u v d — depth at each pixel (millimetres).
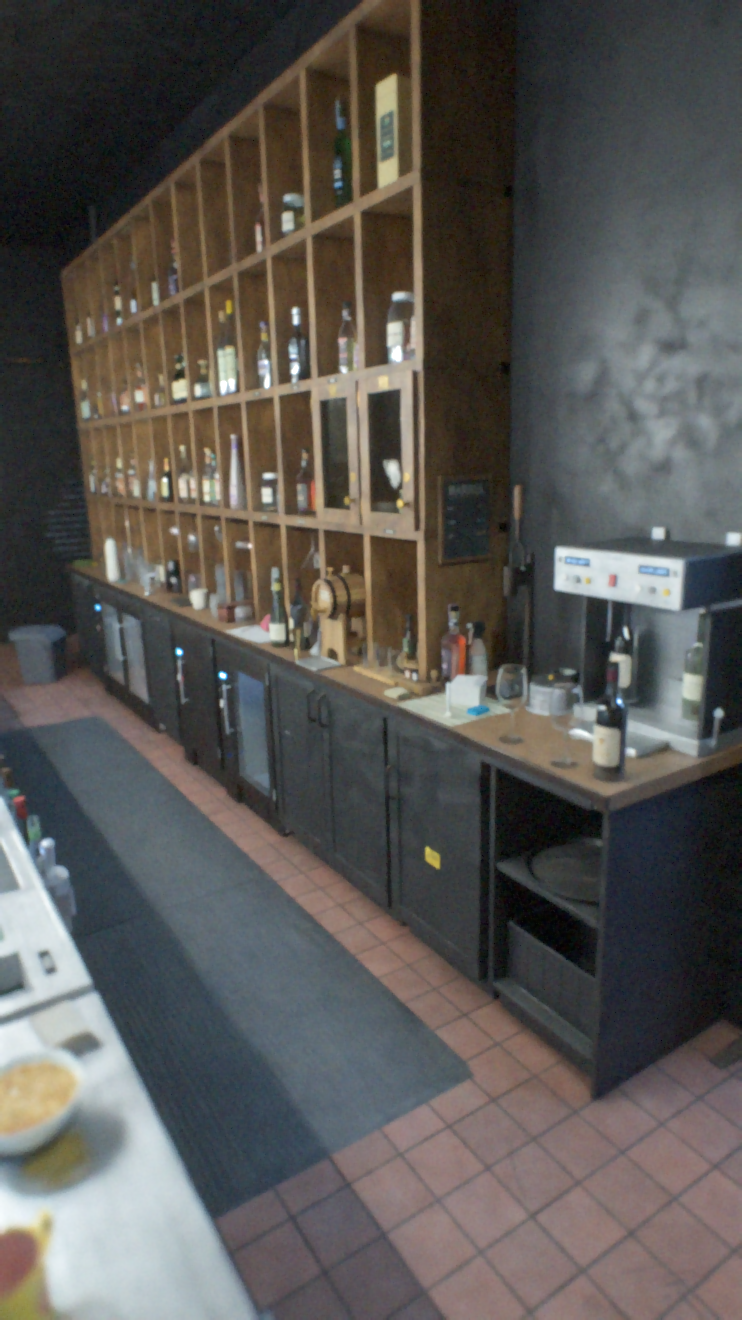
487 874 2387
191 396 4208
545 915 2477
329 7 3275
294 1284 1681
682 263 2139
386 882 2842
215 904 3113
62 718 5449
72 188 5737
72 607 8021
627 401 2356
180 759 4642
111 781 4343
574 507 2593
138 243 4556
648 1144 1993
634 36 2153
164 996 2587
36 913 1666
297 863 3418
